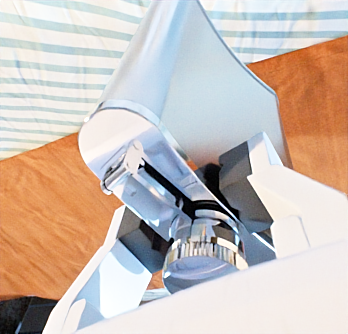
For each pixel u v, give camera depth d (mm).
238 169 81
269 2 313
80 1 354
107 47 396
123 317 58
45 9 371
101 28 375
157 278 837
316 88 398
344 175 507
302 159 491
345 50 351
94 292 89
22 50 420
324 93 404
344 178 511
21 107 492
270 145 87
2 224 722
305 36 344
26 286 930
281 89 404
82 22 374
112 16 357
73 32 386
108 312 91
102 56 408
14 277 911
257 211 83
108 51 401
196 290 52
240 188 79
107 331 58
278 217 77
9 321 2401
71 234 729
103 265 91
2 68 442
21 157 558
